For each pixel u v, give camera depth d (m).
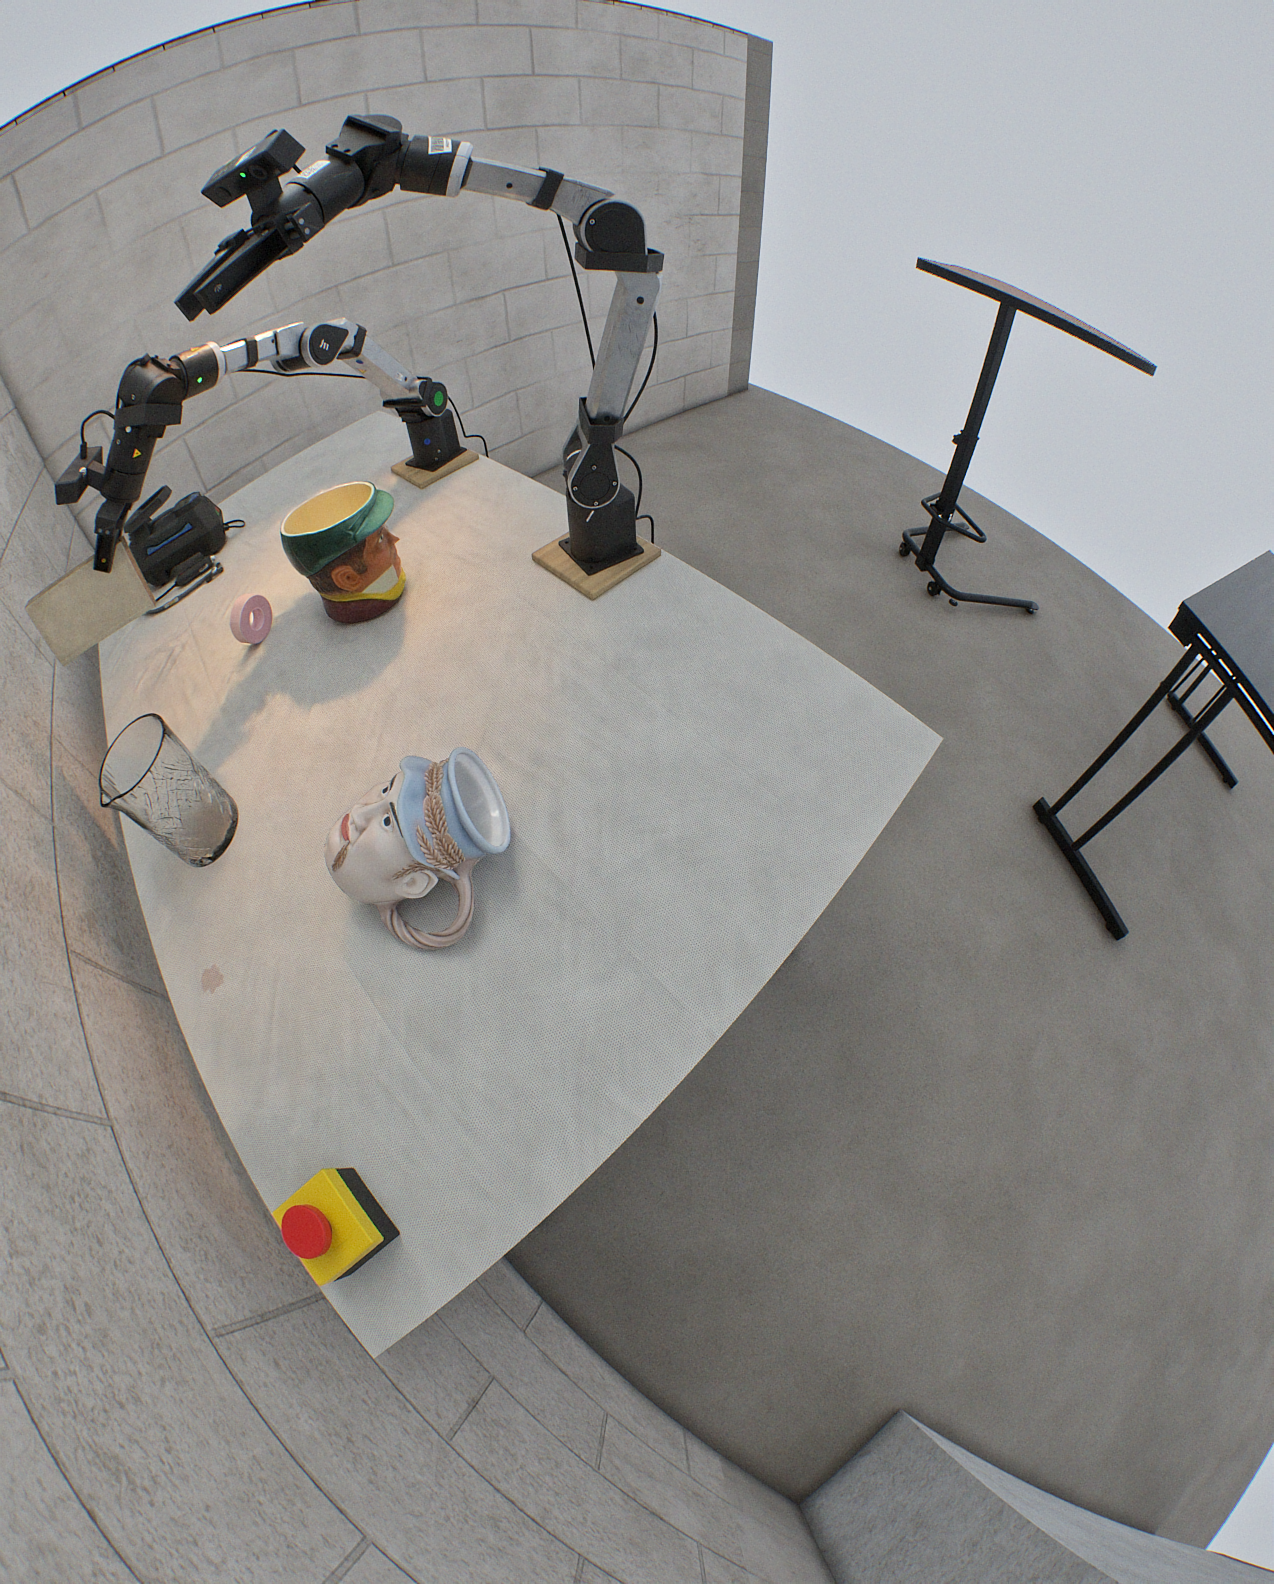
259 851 0.519
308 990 0.447
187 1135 0.389
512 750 0.582
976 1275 0.784
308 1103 0.393
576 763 0.572
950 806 1.375
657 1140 0.994
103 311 0.666
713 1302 0.816
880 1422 0.629
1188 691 1.479
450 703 0.616
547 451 2.192
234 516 0.908
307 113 0.657
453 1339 0.496
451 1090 0.409
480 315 1.551
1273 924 1.097
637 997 0.453
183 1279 0.242
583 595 0.707
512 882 0.506
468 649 0.660
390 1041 0.428
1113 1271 0.708
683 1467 0.516
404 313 1.362
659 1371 0.737
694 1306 0.812
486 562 0.751
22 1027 0.248
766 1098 1.032
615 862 0.516
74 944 0.388
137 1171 0.286
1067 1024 1.054
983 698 1.572
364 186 0.293
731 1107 1.025
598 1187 0.944
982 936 1.188
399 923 0.467
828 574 1.860
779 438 2.438
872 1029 1.095
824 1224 0.888
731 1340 0.770
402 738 0.592
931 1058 1.051
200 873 0.503
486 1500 0.255
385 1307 0.307
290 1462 0.165
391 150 0.268
